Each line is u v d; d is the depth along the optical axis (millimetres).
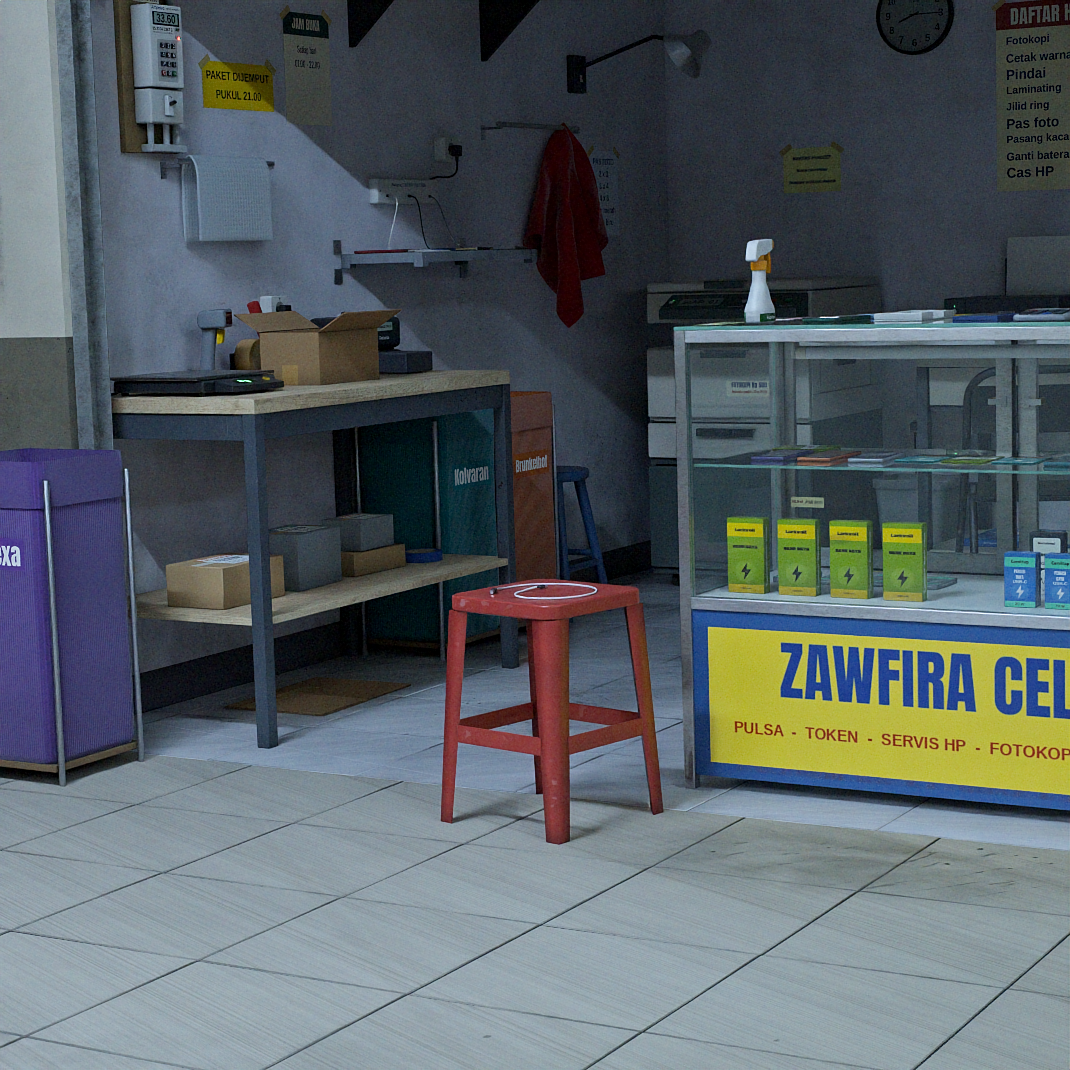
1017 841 4274
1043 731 4379
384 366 6120
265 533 5251
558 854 4284
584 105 7597
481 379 6032
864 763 4573
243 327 6068
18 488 4919
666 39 7228
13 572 4961
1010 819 4438
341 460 6422
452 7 6887
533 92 7311
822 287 7311
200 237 5783
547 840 4371
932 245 7663
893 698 4526
